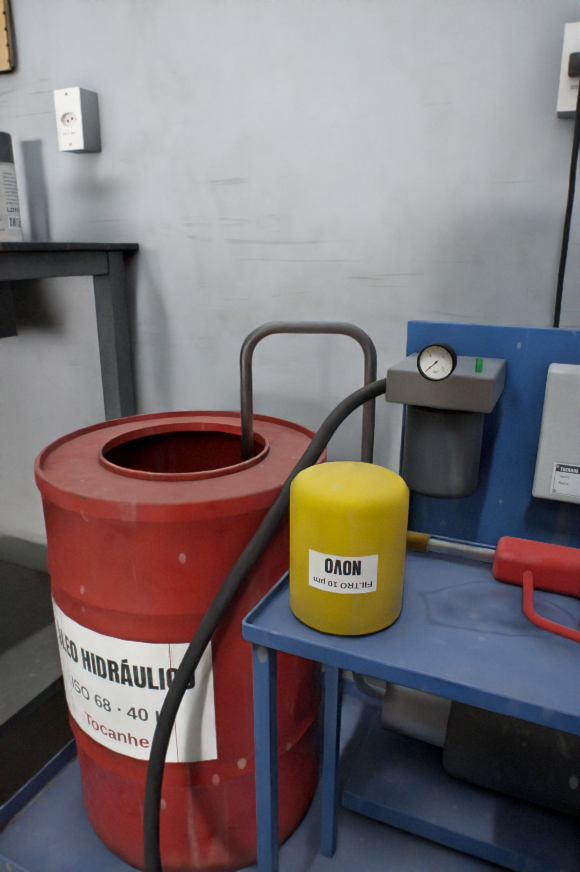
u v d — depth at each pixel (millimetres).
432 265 863
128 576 609
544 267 803
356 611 444
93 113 1008
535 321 826
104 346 1070
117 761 698
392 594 454
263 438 772
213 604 596
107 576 618
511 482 791
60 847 779
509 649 439
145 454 902
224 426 833
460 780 811
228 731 676
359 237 895
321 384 986
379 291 905
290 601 483
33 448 1312
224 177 957
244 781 710
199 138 956
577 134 649
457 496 724
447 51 779
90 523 604
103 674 657
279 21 856
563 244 698
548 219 785
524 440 769
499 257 823
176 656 631
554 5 717
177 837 714
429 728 790
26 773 1053
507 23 743
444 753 756
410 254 871
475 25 758
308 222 921
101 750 707
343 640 450
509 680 407
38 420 1282
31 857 764
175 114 961
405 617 478
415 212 852
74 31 995
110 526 597
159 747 591
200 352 1066
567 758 699
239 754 691
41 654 1093
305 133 885
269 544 638
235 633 641
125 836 736
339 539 427
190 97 943
